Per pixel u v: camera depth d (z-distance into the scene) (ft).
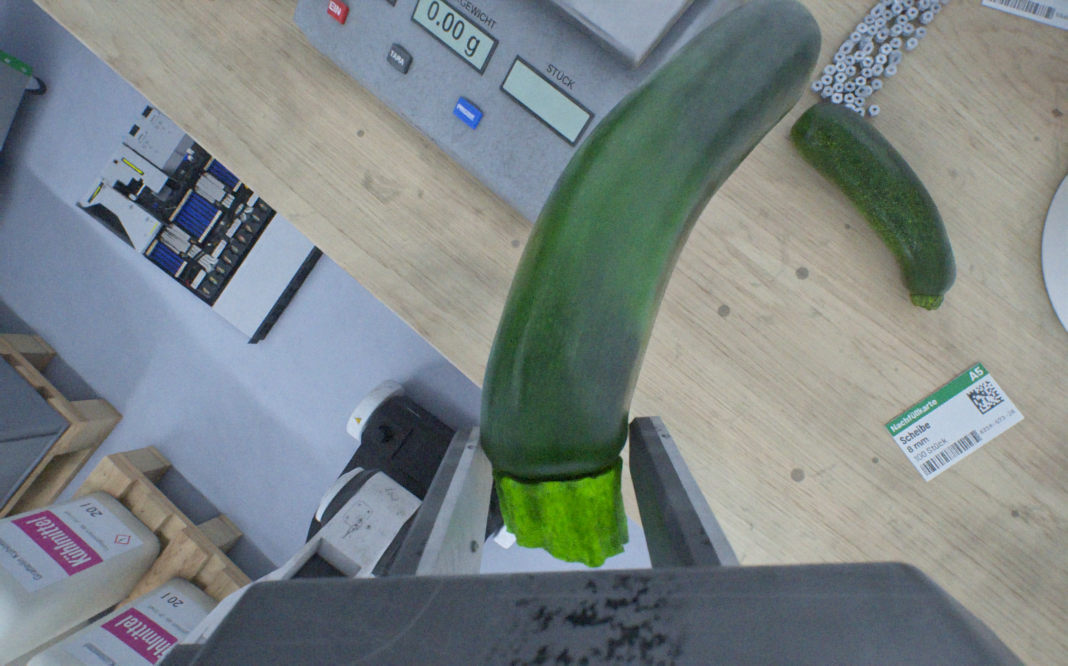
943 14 1.208
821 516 1.186
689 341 1.233
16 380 4.088
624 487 1.233
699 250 1.240
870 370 1.189
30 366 4.286
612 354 0.321
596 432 0.314
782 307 1.215
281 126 1.362
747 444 1.209
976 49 1.197
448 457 0.340
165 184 4.592
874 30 1.203
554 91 1.034
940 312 1.180
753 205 1.232
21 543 3.231
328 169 1.343
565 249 0.332
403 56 1.131
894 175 1.058
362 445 3.766
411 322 1.303
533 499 0.329
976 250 1.178
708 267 1.236
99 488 4.048
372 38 1.162
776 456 1.201
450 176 1.310
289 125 1.360
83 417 4.226
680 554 0.227
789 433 1.201
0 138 4.502
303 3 1.202
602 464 0.324
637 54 0.913
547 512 0.317
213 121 1.382
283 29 1.374
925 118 1.202
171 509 4.067
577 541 0.324
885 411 1.182
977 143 1.188
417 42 1.122
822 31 1.234
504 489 0.338
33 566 3.157
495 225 1.292
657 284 0.349
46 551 3.291
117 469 4.040
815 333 1.205
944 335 1.177
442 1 1.064
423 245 1.309
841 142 1.081
